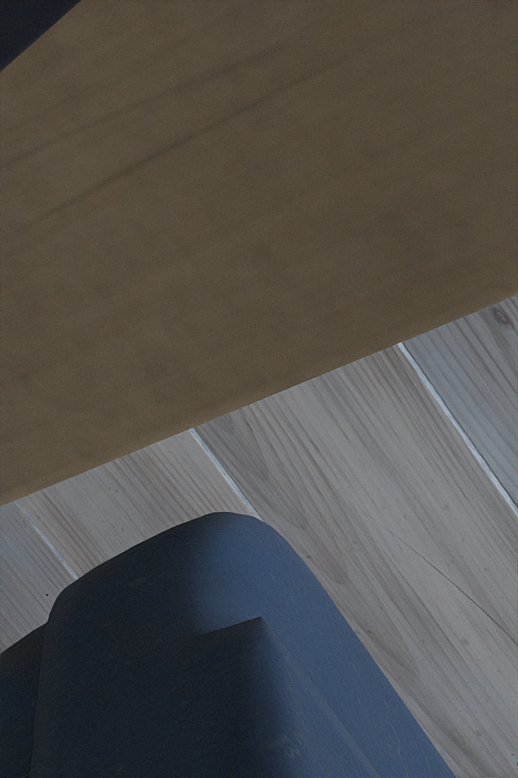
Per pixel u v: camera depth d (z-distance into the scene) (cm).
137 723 6.9
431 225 23.7
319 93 23.3
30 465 28.9
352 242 24.3
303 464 147.2
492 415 137.5
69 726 7.2
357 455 144.6
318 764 6.6
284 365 25.9
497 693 152.5
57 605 8.2
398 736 8.9
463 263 23.8
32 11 16.3
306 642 8.3
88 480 157.5
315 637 8.5
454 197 23.4
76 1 16.8
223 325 25.9
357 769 7.2
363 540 149.1
